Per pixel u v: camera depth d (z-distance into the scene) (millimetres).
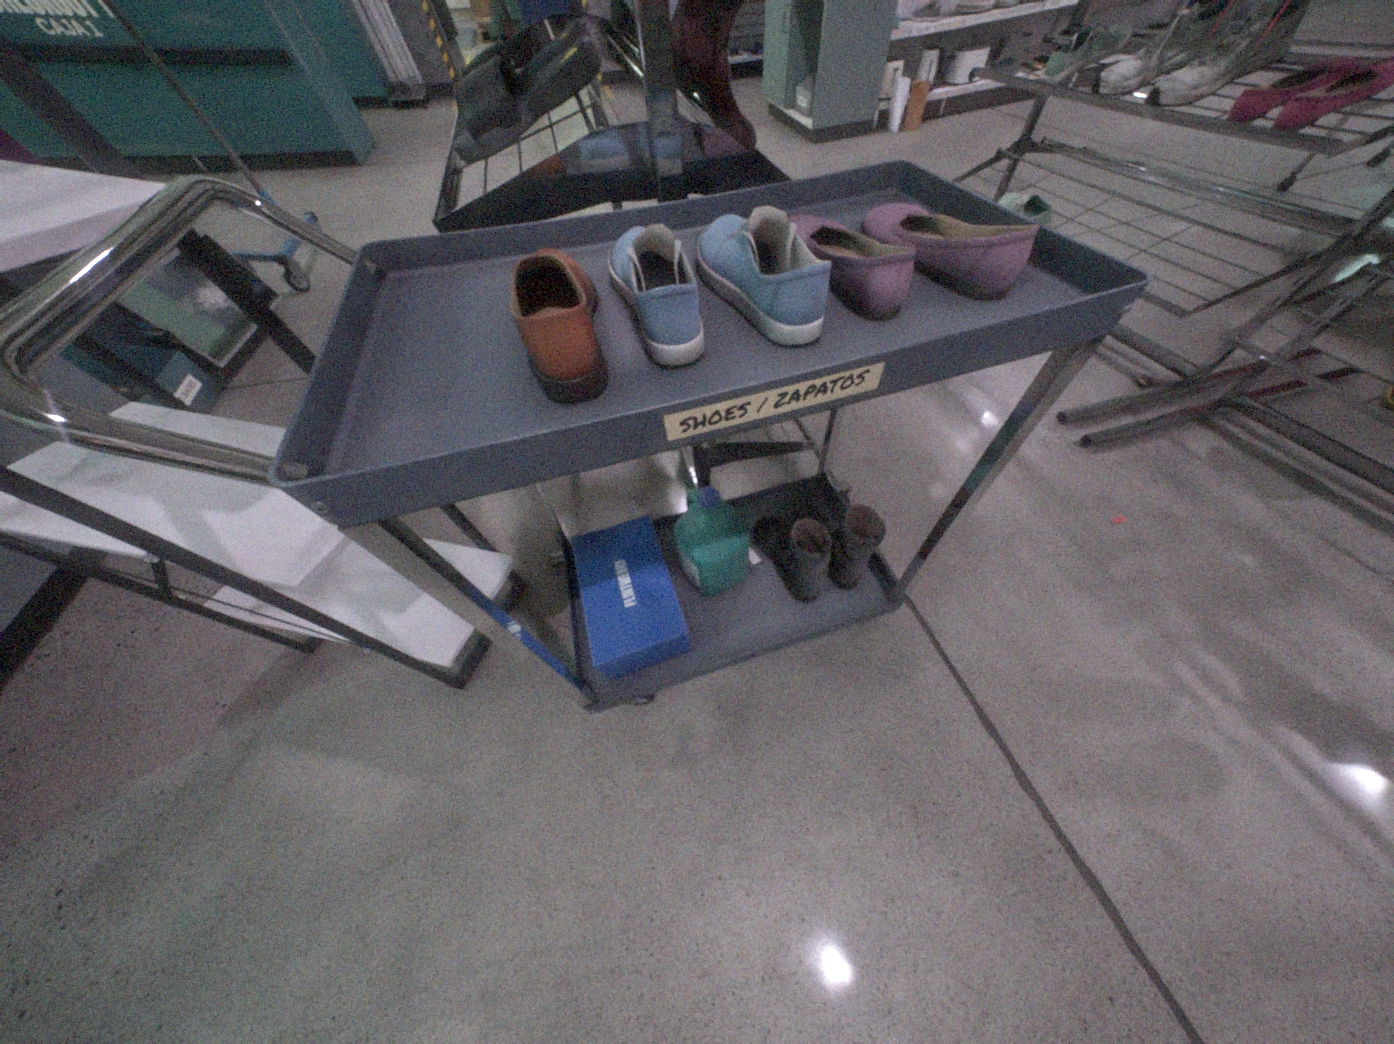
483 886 818
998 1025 700
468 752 951
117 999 777
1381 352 1612
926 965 736
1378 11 4324
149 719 1036
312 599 970
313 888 835
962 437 1475
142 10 2868
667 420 335
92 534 653
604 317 475
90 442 256
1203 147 2879
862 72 3294
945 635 1060
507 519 1342
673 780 899
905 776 888
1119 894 783
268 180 3316
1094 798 861
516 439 308
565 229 561
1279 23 1123
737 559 895
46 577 1163
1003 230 457
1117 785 873
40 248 387
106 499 694
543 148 3754
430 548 400
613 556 925
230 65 3058
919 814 851
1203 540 1195
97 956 809
